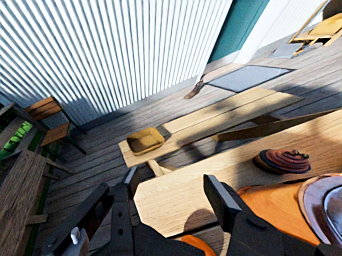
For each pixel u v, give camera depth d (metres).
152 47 1.136
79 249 0.053
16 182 0.642
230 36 1.422
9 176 0.619
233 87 1.358
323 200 0.115
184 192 0.252
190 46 1.237
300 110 0.909
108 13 0.872
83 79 1.200
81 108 1.490
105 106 1.558
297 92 1.028
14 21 0.769
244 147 0.273
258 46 1.460
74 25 0.873
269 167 0.216
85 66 1.115
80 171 1.271
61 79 1.146
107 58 1.111
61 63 1.035
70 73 1.126
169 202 0.248
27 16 0.775
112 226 0.051
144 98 1.642
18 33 0.826
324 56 1.212
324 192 0.117
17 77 1.024
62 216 0.978
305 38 1.347
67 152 1.612
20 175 0.680
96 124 1.795
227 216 0.055
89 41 0.969
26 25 0.797
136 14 0.919
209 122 0.665
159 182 0.285
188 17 1.022
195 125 0.684
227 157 0.271
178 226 0.217
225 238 0.187
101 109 1.589
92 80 1.239
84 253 0.055
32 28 0.824
